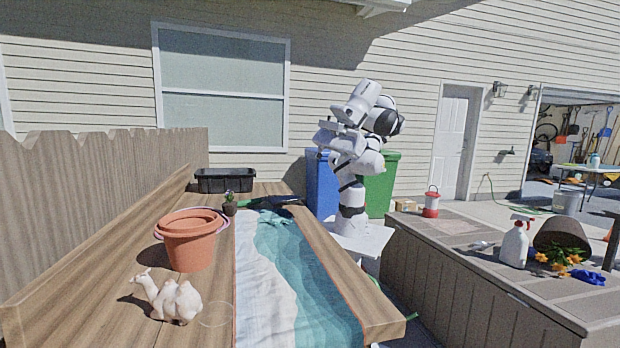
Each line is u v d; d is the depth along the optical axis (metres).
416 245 1.649
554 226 1.195
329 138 0.853
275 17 3.240
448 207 4.240
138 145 0.886
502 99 4.444
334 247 0.723
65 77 2.793
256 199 1.064
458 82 4.132
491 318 1.169
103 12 2.778
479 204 4.491
